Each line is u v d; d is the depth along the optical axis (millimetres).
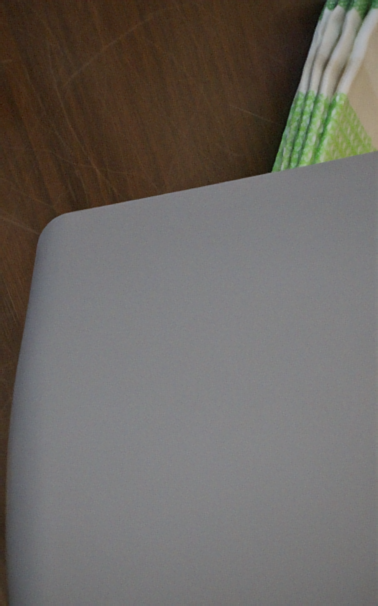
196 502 63
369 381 71
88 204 308
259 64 378
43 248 99
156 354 75
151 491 64
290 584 59
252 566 60
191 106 348
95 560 60
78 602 58
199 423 68
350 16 388
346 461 65
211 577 59
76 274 89
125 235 97
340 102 376
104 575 59
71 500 63
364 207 97
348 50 388
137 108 327
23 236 289
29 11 297
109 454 66
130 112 325
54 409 70
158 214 102
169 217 101
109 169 316
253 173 371
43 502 63
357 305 79
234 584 59
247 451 66
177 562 60
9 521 64
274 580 59
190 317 79
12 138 288
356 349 74
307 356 74
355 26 392
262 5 382
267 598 58
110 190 316
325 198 101
